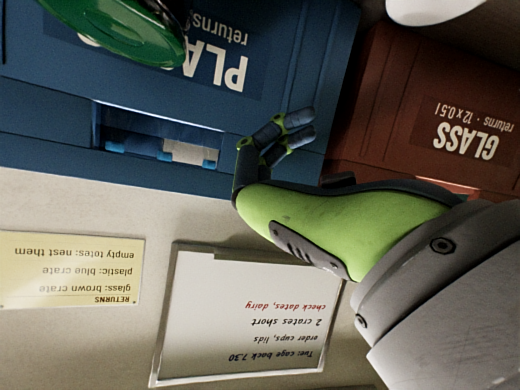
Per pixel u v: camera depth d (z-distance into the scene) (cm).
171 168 23.3
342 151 28.4
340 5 23.9
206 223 61.0
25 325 55.5
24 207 50.3
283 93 24.5
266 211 9.8
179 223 59.2
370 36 26.9
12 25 18.4
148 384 67.0
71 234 53.3
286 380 80.2
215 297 65.1
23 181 49.3
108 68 20.3
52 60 19.4
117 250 56.6
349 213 6.5
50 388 60.2
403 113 29.0
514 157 34.8
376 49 26.4
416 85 28.6
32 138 20.1
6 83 19.0
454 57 28.9
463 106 30.8
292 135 17.8
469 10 22.4
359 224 6.2
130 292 59.6
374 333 5.3
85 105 20.5
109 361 62.6
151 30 13.0
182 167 23.6
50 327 57.0
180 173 23.7
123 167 22.2
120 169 22.2
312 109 16.3
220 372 71.1
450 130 31.2
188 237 60.6
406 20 24.3
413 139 30.2
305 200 8.6
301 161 26.7
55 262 53.8
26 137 20.0
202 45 21.7
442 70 29.0
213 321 66.6
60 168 21.0
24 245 51.6
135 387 66.1
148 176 22.9
